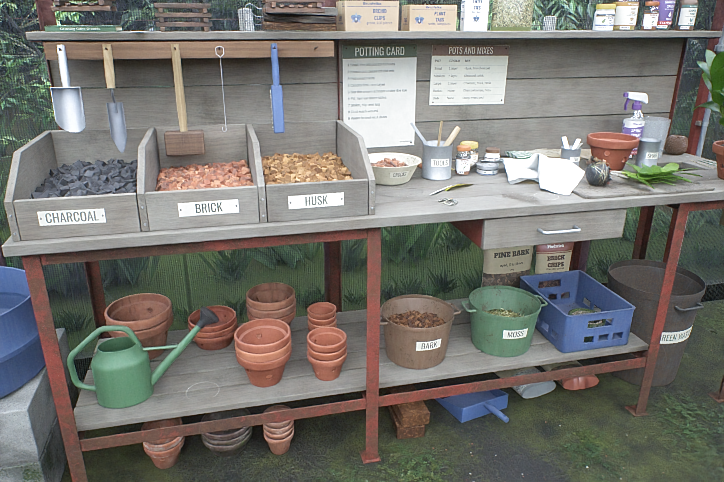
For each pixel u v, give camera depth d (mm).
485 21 1960
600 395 2254
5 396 1650
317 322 2013
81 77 1833
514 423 2097
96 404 1773
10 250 1387
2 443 1614
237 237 1509
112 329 1705
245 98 1974
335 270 2304
